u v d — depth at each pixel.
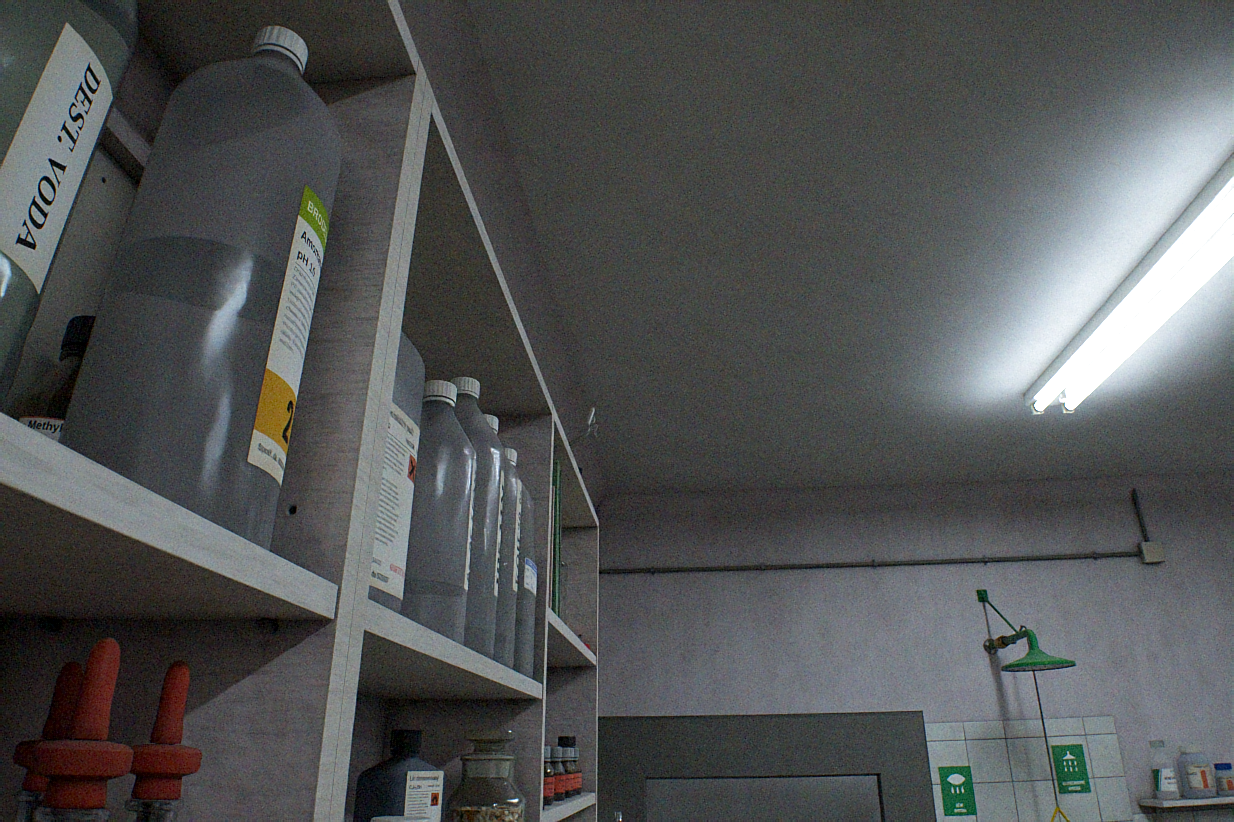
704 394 2.401
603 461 2.934
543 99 1.319
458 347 0.928
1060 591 3.050
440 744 0.939
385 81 0.554
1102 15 1.150
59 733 0.341
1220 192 1.463
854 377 2.298
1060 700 2.886
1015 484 3.193
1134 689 2.876
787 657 3.041
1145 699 2.858
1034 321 2.001
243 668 0.390
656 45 1.217
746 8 1.154
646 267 1.779
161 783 0.315
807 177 1.501
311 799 0.362
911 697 2.940
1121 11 1.141
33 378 0.436
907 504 3.246
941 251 1.722
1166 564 3.054
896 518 3.229
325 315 0.474
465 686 0.777
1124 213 1.590
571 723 1.491
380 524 0.483
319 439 0.440
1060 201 1.559
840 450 2.845
